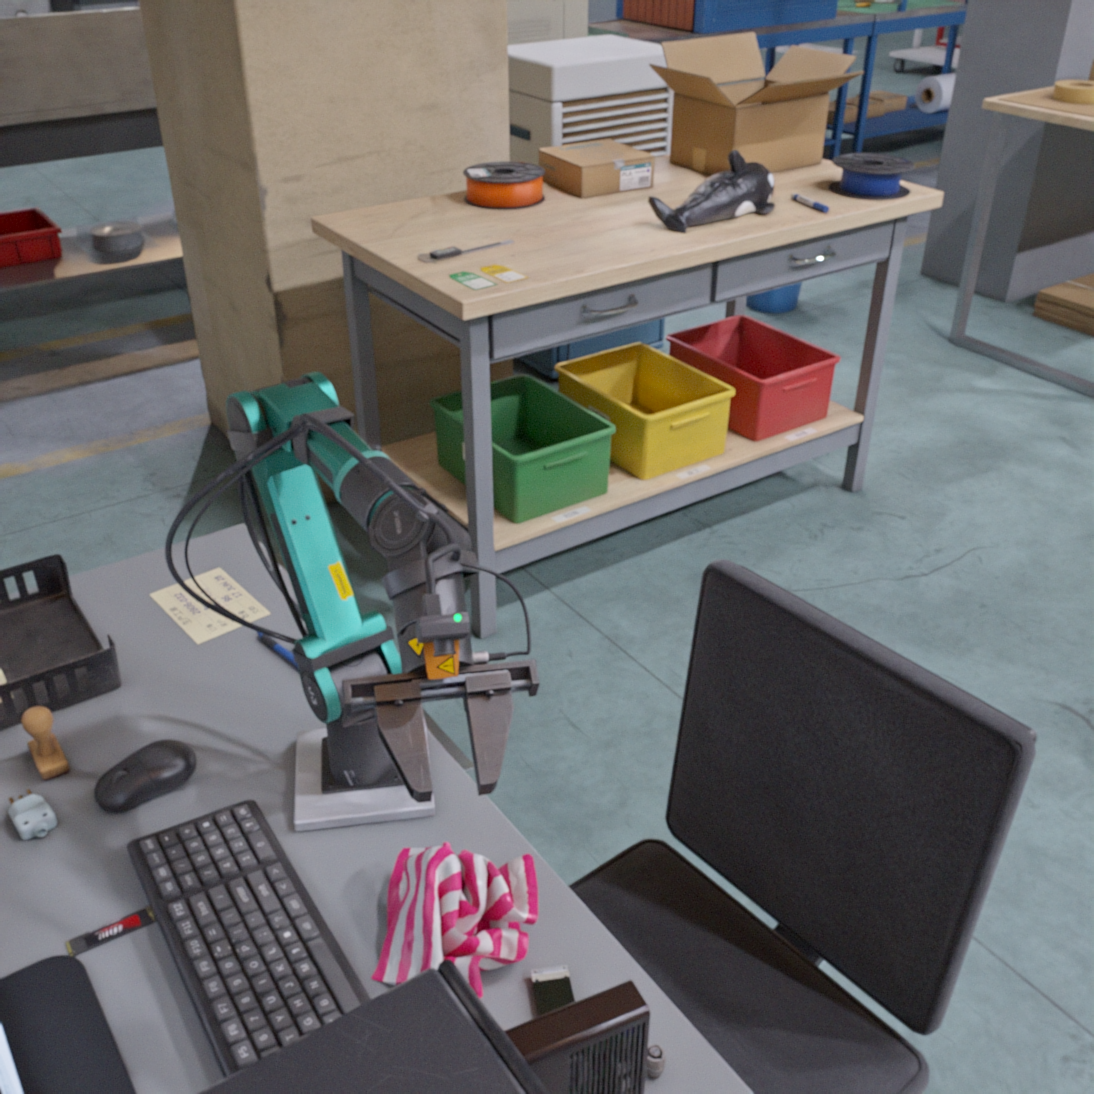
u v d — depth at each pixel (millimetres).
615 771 2343
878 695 1196
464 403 2430
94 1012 1004
